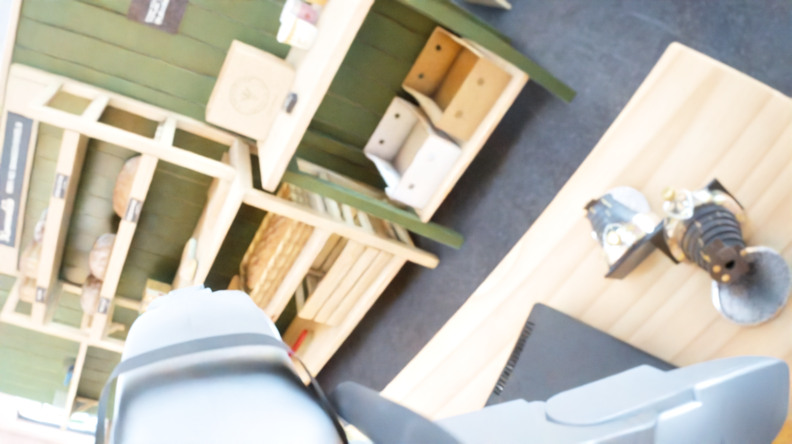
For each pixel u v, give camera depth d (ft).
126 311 8.630
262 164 5.381
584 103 4.292
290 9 4.830
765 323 0.751
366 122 6.414
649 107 1.142
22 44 5.525
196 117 6.317
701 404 0.220
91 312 7.304
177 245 7.625
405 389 1.940
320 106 6.257
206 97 6.138
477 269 5.347
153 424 0.244
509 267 1.575
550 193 4.536
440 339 1.824
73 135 5.170
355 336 7.579
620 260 1.020
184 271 6.226
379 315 7.092
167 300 0.543
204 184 6.935
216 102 5.307
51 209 5.792
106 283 6.610
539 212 4.630
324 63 4.251
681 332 0.943
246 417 0.237
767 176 0.793
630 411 0.226
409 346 6.185
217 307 0.358
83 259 7.746
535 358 1.242
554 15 4.900
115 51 5.679
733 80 0.891
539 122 4.886
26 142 6.240
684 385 0.226
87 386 10.064
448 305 5.673
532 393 1.216
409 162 6.083
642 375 0.256
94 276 7.298
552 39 4.883
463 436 0.262
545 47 4.980
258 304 6.816
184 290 0.617
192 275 6.210
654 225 0.958
